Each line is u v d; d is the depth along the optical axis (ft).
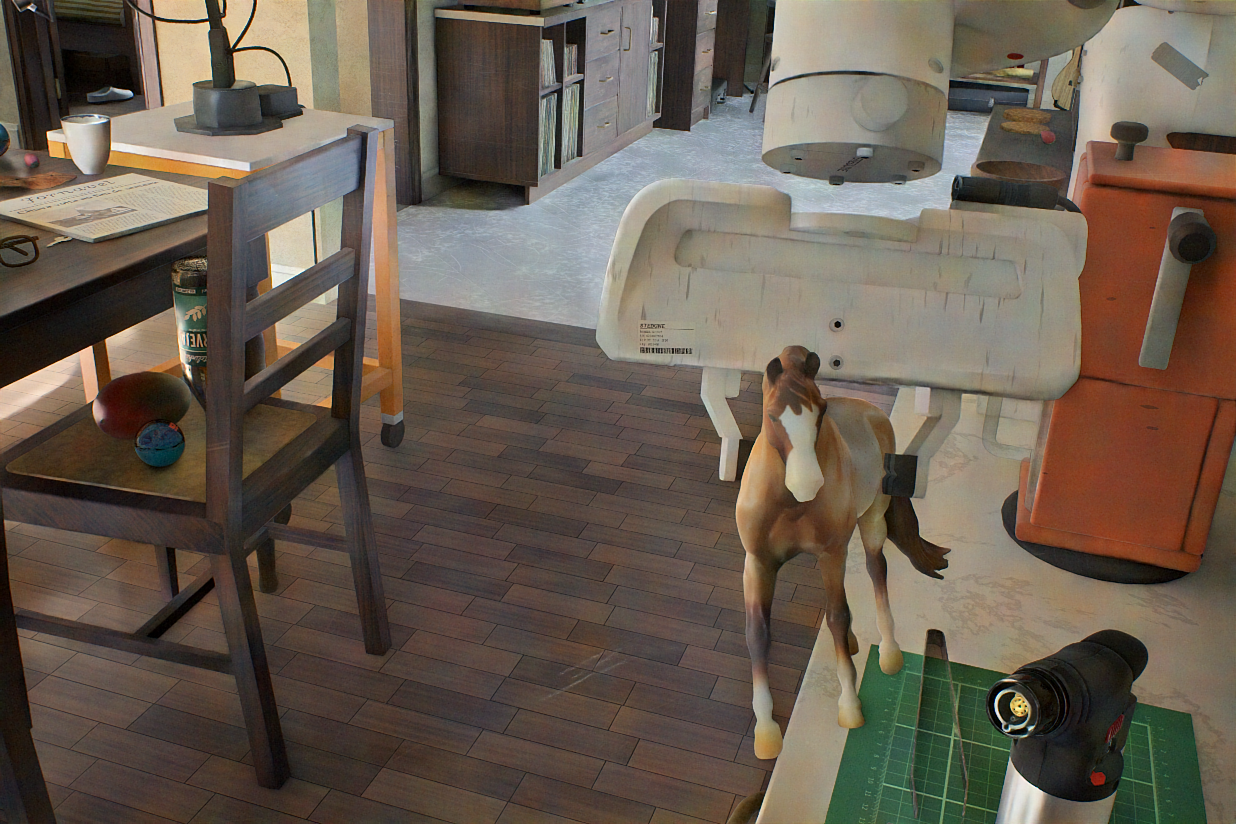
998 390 1.645
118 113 20.719
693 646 7.242
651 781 6.160
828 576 1.587
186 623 7.243
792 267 1.640
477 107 16.012
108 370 8.446
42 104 17.915
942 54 1.618
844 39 1.581
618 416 10.210
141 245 5.744
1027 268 1.643
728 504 8.877
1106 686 1.436
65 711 6.467
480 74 15.826
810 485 1.366
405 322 12.049
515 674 6.922
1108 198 2.370
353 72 15.889
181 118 8.129
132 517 5.530
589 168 18.394
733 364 1.631
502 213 15.897
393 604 7.516
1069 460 2.590
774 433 1.397
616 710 6.665
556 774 6.178
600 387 10.759
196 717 6.466
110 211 6.154
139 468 5.830
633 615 7.515
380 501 8.703
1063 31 1.719
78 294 5.202
